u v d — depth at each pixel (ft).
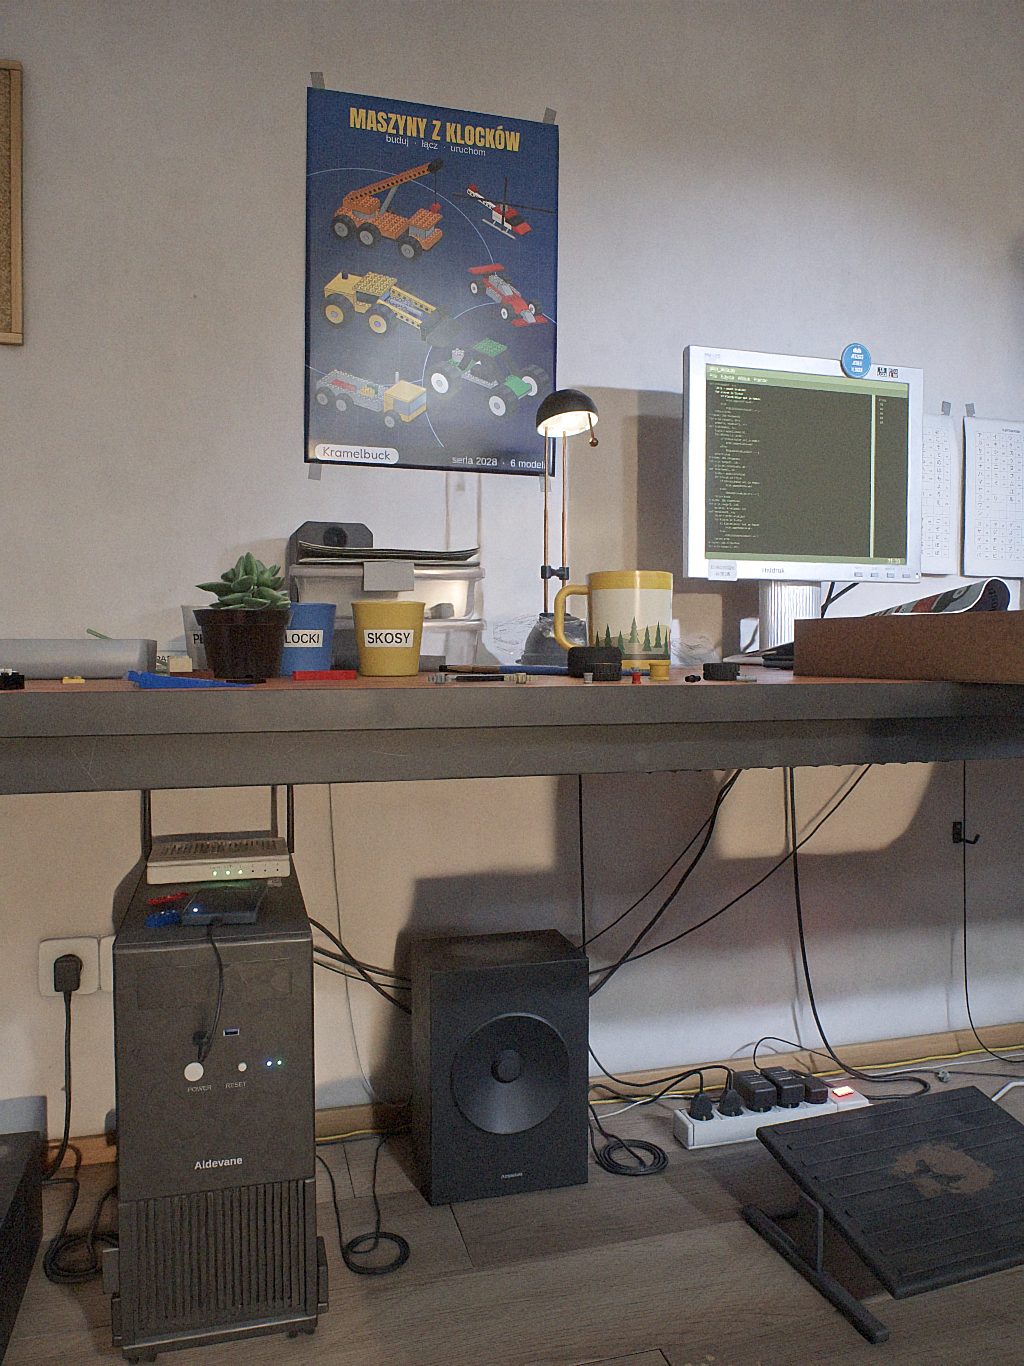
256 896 3.505
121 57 4.606
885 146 5.700
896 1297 3.447
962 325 5.877
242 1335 3.168
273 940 3.157
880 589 5.785
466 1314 3.637
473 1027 4.364
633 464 5.351
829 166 5.608
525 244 5.142
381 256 4.949
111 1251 3.084
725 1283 3.813
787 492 4.872
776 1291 3.762
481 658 5.164
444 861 5.147
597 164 5.242
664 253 5.359
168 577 4.743
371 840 5.043
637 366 5.339
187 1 4.674
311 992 3.192
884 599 5.794
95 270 4.610
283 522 4.876
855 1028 5.840
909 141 5.742
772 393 4.828
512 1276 3.862
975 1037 6.017
